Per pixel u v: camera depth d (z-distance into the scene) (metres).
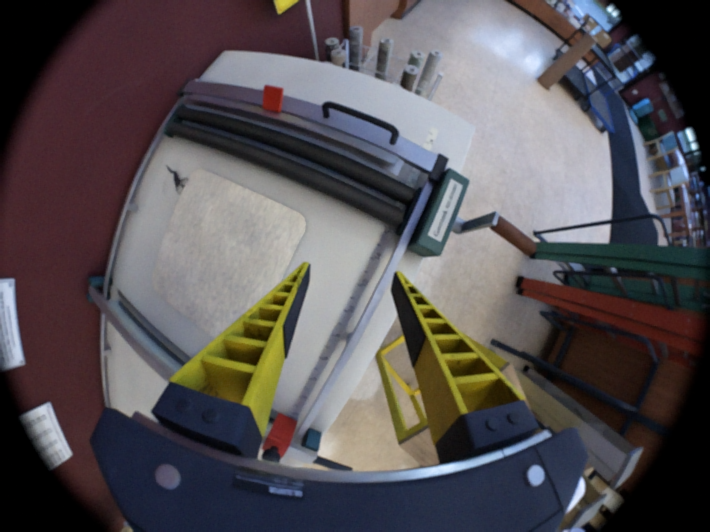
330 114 0.331
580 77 1.097
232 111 0.340
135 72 0.214
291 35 0.577
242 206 0.390
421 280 1.291
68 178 0.187
